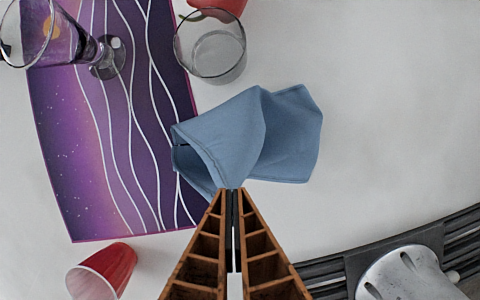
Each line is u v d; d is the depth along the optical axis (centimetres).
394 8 31.1
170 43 33.6
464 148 32.7
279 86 33.5
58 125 36.0
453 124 32.4
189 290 5.5
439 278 24.4
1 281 42.0
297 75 33.2
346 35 32.1
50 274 40.0
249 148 14.9
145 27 33.5
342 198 34.7
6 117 36.7
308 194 35.0
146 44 33.8
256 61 33.3
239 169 12.1
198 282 6.9
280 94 33.5
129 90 34.6
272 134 33.4
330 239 35.6
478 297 114.6
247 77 33.6
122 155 35.8
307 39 32.6
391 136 33.3
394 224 34.8
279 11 32.3
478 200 33.4
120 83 34.6
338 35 32.2
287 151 32.0
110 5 33.3
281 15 32.4
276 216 35.6
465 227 31.2
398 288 26.2
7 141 37.2
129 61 34.2
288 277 5.6
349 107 33.3
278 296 5.8
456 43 30.9
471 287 114.0
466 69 31.3
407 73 32.1
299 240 35.8
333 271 33.5
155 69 34.1
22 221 39.0
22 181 37.9
